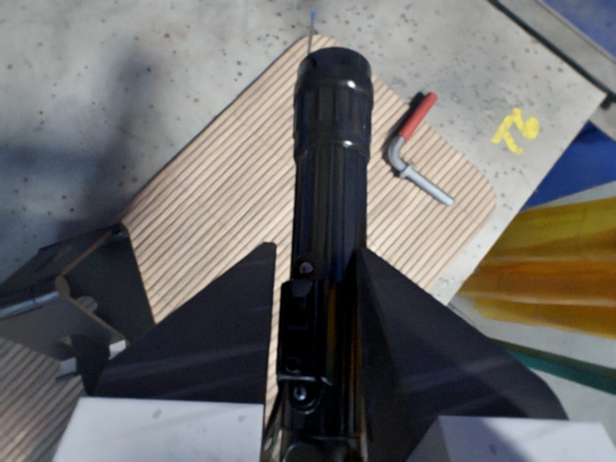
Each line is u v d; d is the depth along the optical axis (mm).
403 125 343
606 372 510
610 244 1311
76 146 340
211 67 355
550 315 1272
